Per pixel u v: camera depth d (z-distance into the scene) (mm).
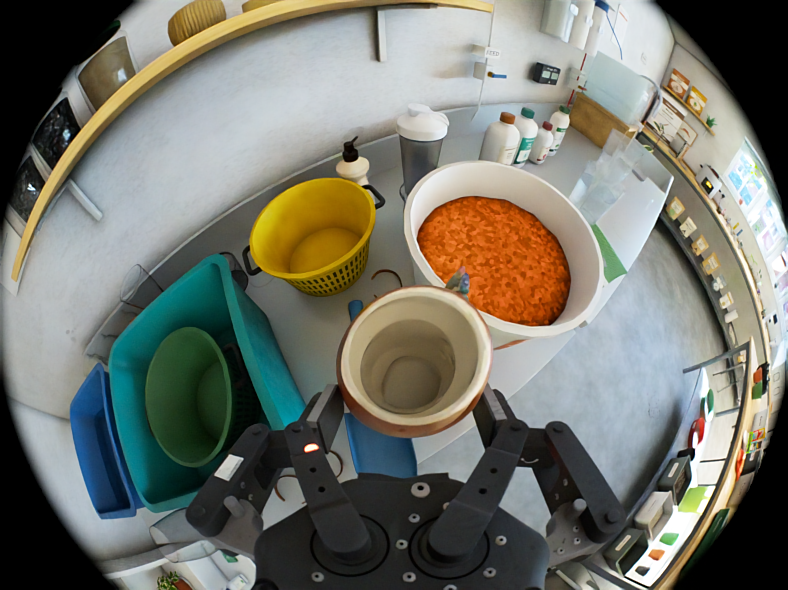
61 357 227
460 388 122
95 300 302
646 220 505
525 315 280
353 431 346
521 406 1128
